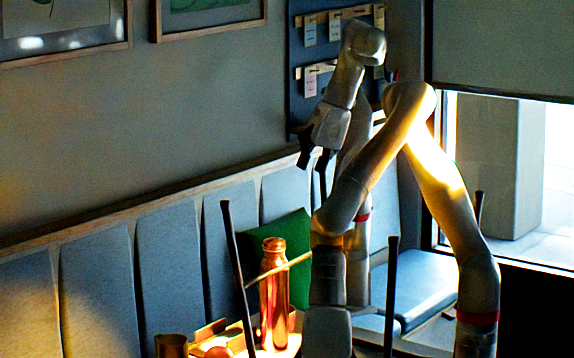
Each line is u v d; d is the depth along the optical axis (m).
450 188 2.281
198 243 3.350
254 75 3.637
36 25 2.870
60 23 2.936
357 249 2.858
